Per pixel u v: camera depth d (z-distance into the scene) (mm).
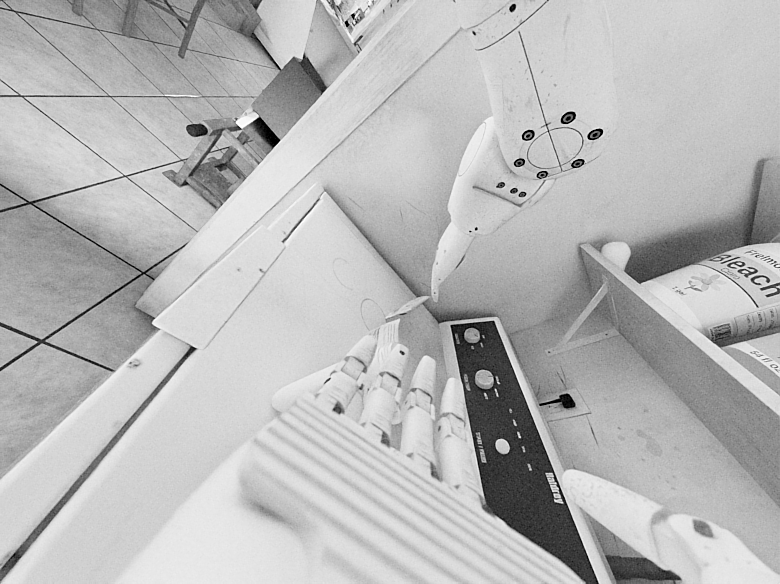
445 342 720
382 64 440
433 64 450
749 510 414
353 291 436
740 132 493
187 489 159
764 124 483
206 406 187
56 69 1020
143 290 925
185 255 728
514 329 889
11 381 620
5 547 109
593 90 170
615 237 647
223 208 645
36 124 887
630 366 634
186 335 196
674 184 559
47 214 807
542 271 725
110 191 982
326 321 342
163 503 148
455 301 816
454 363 658
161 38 1606
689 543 57
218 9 2399
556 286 758
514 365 619
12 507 115
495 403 556
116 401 155
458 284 770
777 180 501
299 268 345
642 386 596
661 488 482
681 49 423
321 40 996
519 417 524
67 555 117
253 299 262
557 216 618
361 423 88
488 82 195
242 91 2130
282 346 266
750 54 423
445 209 620
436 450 111
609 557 418
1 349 628
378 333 386
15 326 660
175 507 152
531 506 415
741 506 421
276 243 327
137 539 135
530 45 160
